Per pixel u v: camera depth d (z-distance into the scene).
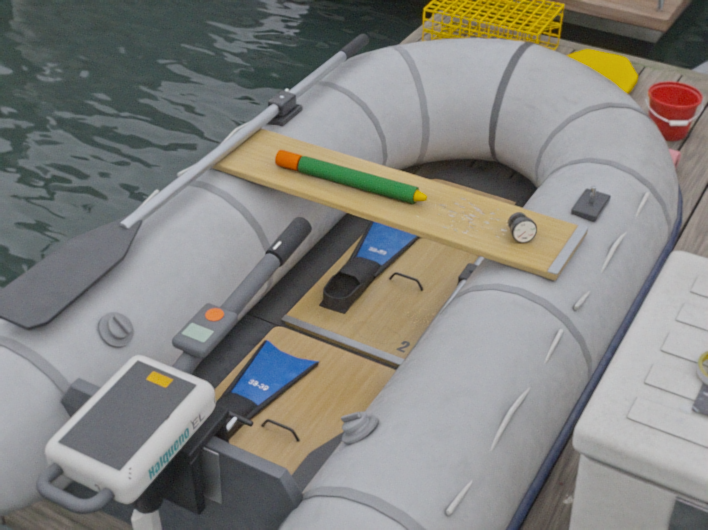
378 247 2.843
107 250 2.219
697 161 3.257
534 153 2.878
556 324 2.162
